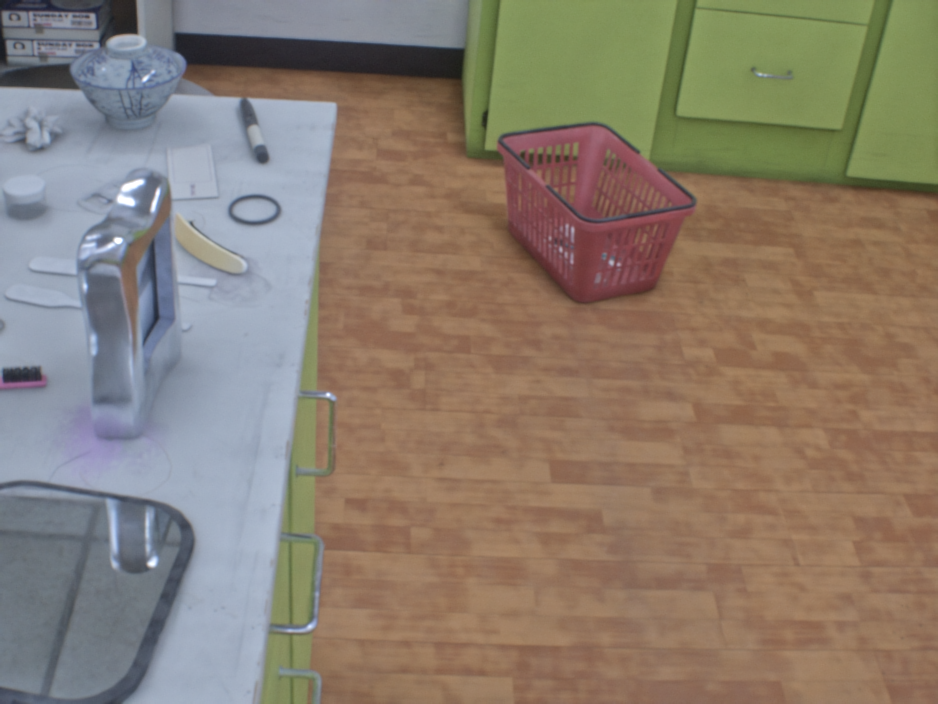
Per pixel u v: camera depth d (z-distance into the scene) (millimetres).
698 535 2127
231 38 3555
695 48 3044
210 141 1251
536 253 2814
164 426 879
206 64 3600
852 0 2973
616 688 1834
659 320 2674
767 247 2979
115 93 1201
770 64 3072
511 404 2389
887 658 1917
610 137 2897
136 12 3492
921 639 1956
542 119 3151
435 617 1925
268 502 825
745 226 3057
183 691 689
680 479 2246
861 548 2127
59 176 1168
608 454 2289
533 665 1860
